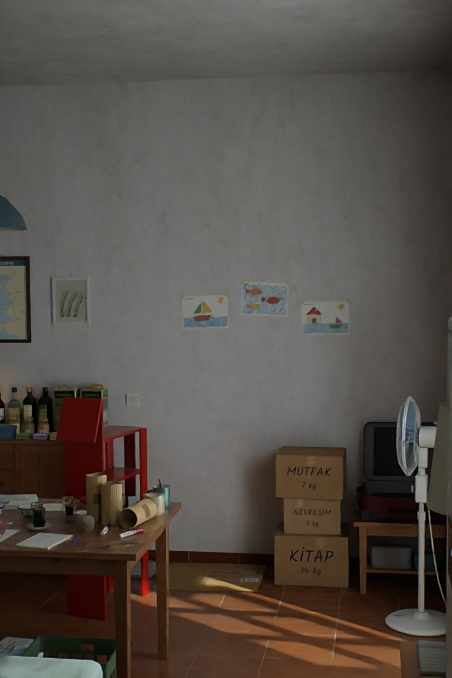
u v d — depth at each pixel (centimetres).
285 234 606.3
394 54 545.9
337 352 605.8
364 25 482.4
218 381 618.7
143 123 615.8
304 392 610.6
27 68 574.4
